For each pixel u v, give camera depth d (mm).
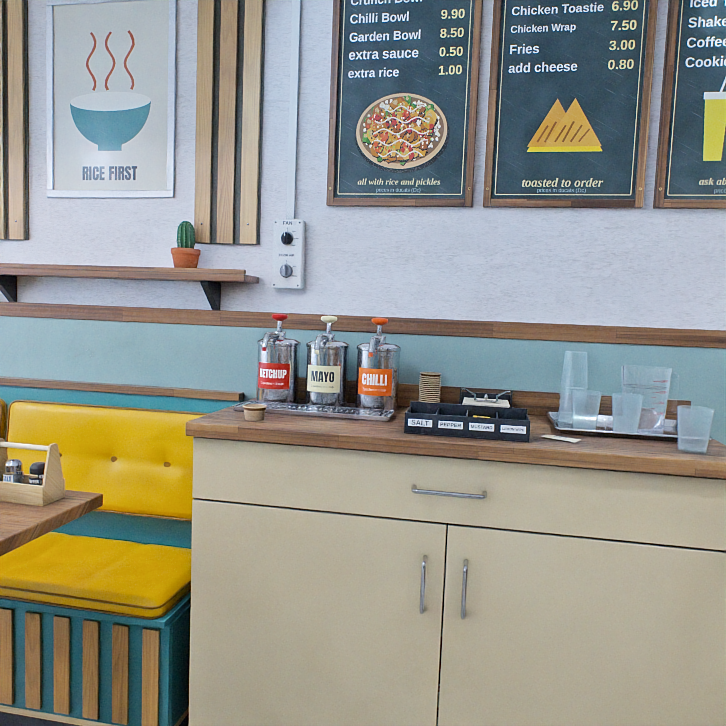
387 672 1491
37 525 1296
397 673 1487
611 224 1776
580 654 1403
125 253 2062
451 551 1441
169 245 2031
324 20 1885
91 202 2071
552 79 1764
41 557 1857
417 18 1821
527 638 1423
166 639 1598
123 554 1876
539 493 1394
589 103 1751
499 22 1770
